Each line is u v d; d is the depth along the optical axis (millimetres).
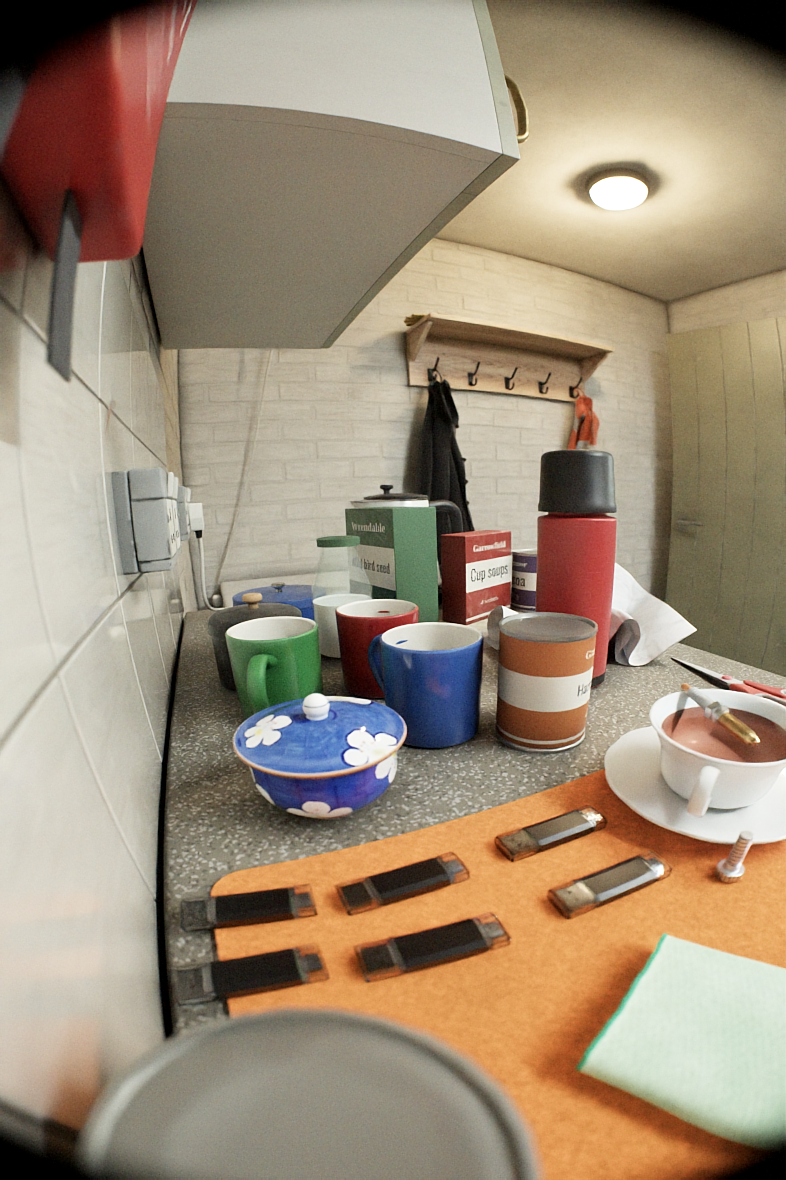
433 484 1564
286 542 1566
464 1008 139
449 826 263
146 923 165
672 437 1907
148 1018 114
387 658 356
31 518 147
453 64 214
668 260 1466
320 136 232
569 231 1344
